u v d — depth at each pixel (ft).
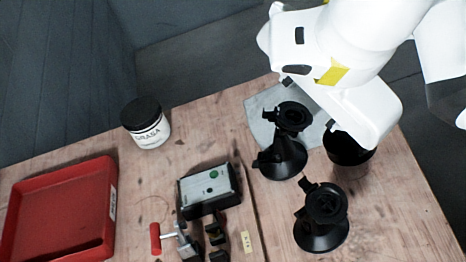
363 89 2.453
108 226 3.359
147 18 9.027
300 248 2.993
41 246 3.517
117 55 8.293
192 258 3.015
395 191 3.045
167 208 3.433
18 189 3.826
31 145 4.830
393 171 3.130
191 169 3.579
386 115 2.438
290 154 3.289
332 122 2.761
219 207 3.223
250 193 3.299
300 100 3.684
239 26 8.956
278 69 2.292
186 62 8.766
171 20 9.104
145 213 3.459
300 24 2.288
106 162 3.751
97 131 6.458
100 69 7.318
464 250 5.570
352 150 3.175
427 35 2.049
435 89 2.006
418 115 6.796
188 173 3.565
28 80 5.193
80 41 6.938
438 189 6.083
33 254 3.494
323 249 2.921
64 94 5.893
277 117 3.101
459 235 5.684
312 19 2.289
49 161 4.025
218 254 2.948
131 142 3.902
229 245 3.085
